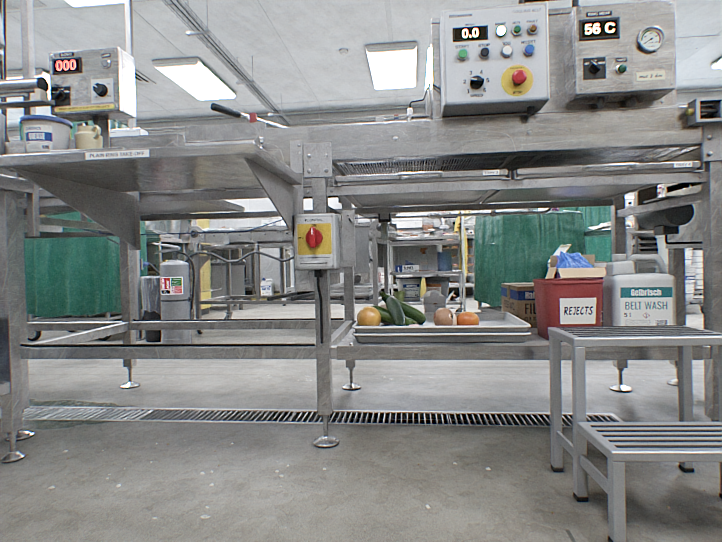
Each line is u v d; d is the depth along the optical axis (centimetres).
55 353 166.3
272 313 549.1
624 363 209.3
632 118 143.7
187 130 163.4
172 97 693.4
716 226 141.9
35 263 381.0
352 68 602.6
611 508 98.8
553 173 148.0
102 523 111.9
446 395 209.0
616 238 208.8
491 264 369.6
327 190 156.0
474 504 116.7
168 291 346.0
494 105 140.3
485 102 138.4
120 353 163.7
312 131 154.2
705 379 146.3
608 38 135.2
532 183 149.0
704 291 145.8
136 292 379.4
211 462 144.6
